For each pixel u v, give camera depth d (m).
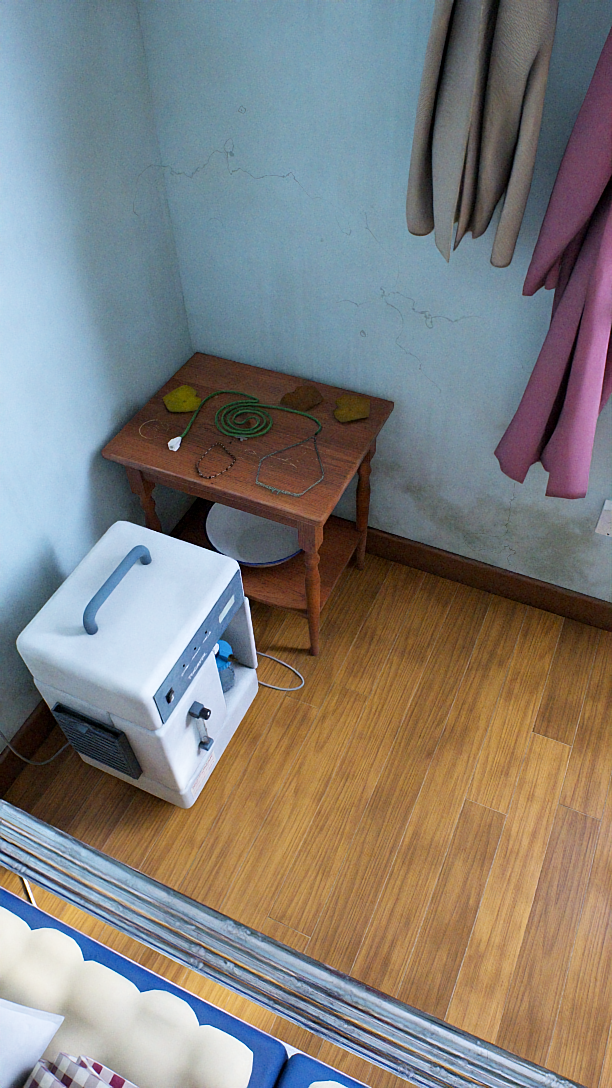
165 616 1.342
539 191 1.271
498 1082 0.730
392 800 1.674
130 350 1.661
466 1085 0.832
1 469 1.395
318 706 1.839
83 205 1.375
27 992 0.914
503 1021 1.373
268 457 1.591
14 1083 0.806
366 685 1.875
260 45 1.291
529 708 1.819
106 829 1.642
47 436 1.489
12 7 1.087
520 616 2.005
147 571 1.413
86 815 1.664
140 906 0.856
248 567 1.922
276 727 1.803
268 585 1.881
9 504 1.445
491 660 1.915
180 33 1.334
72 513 1.647
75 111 1.278
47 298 1.366
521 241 1.348
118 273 1.536
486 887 1.541
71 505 1.635
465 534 1.960
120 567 1.349
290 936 1.487
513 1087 0.726
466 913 1.507
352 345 1.682
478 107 1.090
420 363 1.638
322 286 1.603
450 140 1.133
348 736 1.782
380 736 1.780
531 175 1.150
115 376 1.639
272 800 1.680
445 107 1.113
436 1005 1.396
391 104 1.272
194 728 1.469
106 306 1.534
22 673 1.652
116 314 1.573
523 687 1.859
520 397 1.588
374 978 1.431
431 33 1.030
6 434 1.378
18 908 1.001
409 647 1.948
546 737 1.768
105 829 1.642
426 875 1.561
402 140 1.309
